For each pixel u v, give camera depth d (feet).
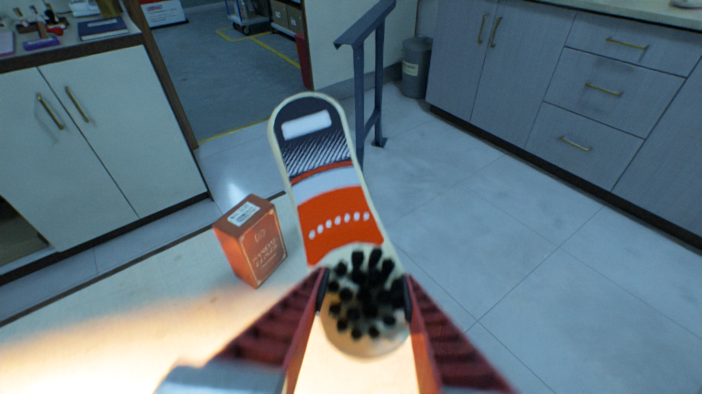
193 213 5.869
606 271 4.743
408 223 5.542
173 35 13.744
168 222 5.722
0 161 3.936
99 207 4.894
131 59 4.171
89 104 4.159
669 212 4.894
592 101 5.103
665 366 3.788
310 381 1.028
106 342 1.138
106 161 4.621
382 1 5.636
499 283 4.648
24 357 1.108
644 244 5.078
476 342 4.051
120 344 1.131
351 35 4.318
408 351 1.086
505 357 3.911
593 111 5.150
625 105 4.781
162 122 4.789
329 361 1.070
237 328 1.162
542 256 4.968
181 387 0.242
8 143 3.892
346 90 8.869
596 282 4.616
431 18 8.745
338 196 0.593
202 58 11.637
